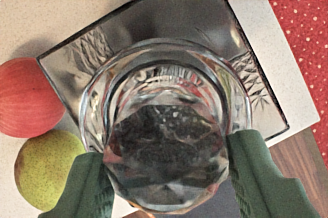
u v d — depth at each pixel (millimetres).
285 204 87
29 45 359
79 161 124
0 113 301
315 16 1229
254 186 98
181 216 1157
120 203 409
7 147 390
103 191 117
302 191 91
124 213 413
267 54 363
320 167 1389
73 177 116
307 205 86
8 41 357
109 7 349
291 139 1356
